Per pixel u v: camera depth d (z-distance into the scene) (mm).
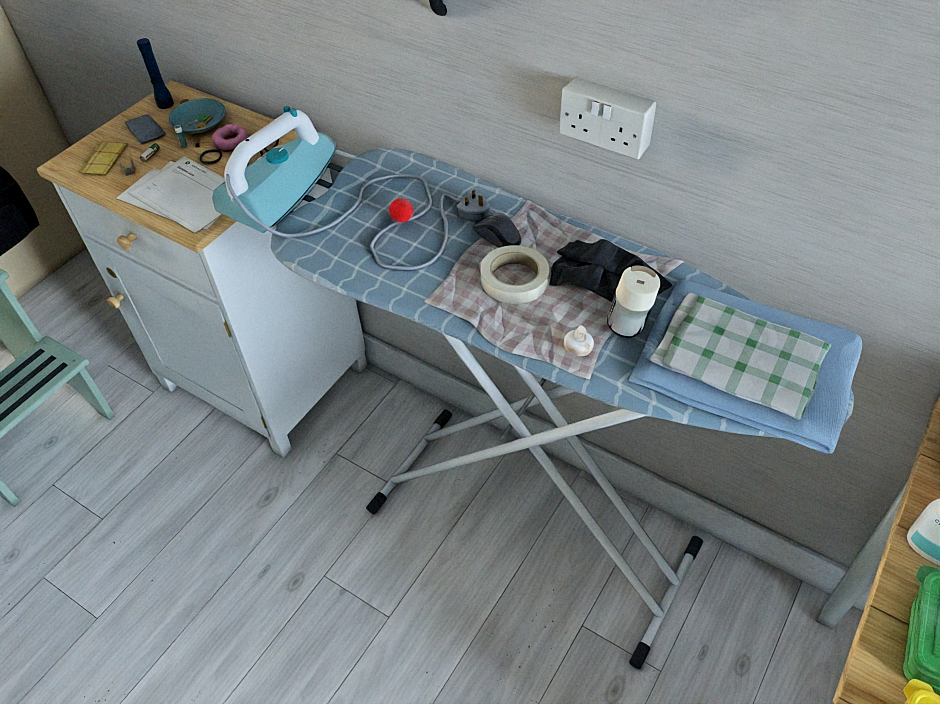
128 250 1794
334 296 2060
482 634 1844
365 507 2064
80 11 1996
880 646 1060
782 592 1885
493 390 1583
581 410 1958
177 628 1876
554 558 1958
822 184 1215
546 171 1503
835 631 1823
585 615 1865
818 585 1877
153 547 2011
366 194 1518
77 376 2140
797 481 1697
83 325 2502
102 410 2236
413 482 2106
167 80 1989
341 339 2174
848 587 1683
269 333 1886
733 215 1340
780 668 1775
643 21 1198
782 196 1266
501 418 2161
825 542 1781
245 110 1849
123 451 2197
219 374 1998
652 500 2023
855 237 1244
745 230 1347
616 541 1981
